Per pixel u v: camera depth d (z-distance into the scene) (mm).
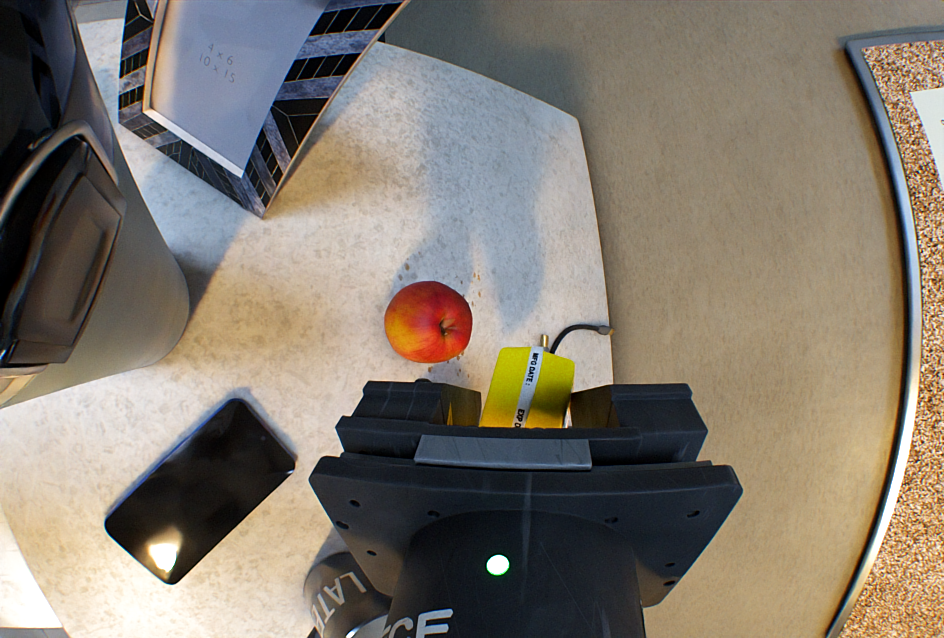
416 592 61
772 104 278
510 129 396
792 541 314
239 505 208
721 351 399
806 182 274
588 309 486
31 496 109
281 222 241
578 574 57
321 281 262
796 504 316
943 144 108
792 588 302
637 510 66
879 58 135
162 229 185
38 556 101
